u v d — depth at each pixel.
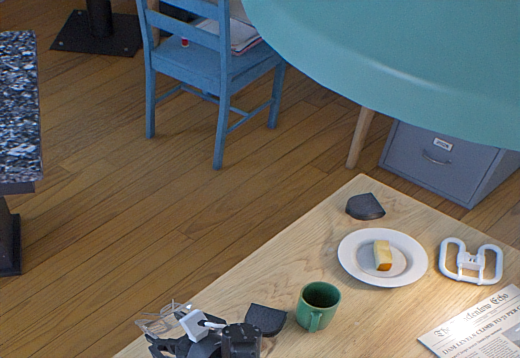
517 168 2.682
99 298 2.279
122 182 2.643
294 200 2.579
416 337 1.273
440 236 1.438
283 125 2.867
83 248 2.423
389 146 2.592
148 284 2.318
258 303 1.325
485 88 0.261
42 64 3.156
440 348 1.250
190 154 2.749
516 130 0.266
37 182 2.643
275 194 2.600
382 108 0.286
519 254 1.405
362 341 1.268
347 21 0.282
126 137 2.818
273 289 1.347
